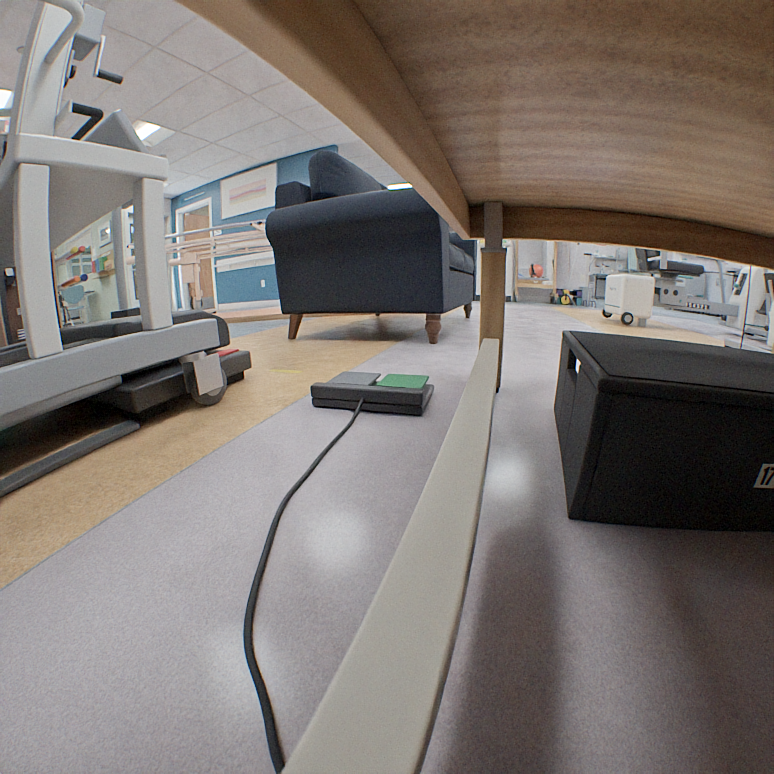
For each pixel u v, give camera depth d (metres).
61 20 0.299
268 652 0.188
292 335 1.581
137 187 0.446
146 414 0.609
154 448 0.490
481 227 0.696
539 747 0.116
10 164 0.224
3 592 0.157
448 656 0.092
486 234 0.657
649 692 0.130
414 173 0.276
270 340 1.596
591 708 0.133
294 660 0.184
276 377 0.919
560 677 0.160
